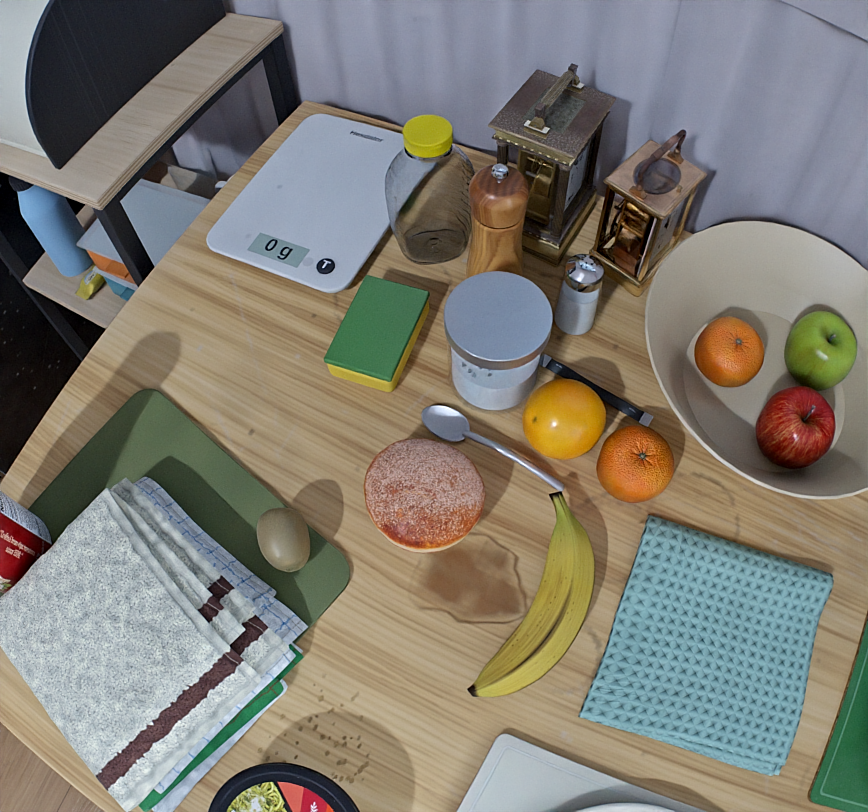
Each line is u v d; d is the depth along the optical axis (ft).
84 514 1.723
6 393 4.208
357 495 1.951
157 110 2.177
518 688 1.648
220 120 3.260
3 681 1.708
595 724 1.667
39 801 3.635
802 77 1.680
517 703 1.699
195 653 1.572
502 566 1.855
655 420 2.024
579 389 1.843
